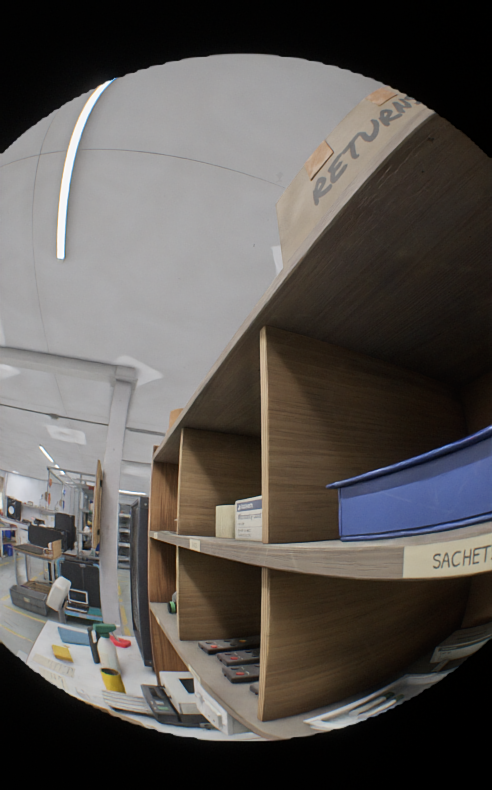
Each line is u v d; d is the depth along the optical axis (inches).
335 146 9.08
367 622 8.73
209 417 20.63
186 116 22.40
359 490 7.20
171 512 31.91
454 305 9.72
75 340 63.47
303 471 10.06
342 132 8.58
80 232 37.23
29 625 68.46
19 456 196.78
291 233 12.09
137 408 99.90
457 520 4.39
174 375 79.39
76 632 32.47
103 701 12.79
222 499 21.66
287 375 11.20
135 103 18.75
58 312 53.97
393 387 13.38
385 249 7.92
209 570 19.35
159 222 37.82
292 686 6.79
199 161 29.14
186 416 20.51
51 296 49.38
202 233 40.22
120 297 51.97
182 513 20.24
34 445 157.21
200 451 22.36
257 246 42.61
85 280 46.96
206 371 77.54
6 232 32.48
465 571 2.74
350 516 7.29
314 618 8.21
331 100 19.01
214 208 36.20
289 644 7.56
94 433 127.18
